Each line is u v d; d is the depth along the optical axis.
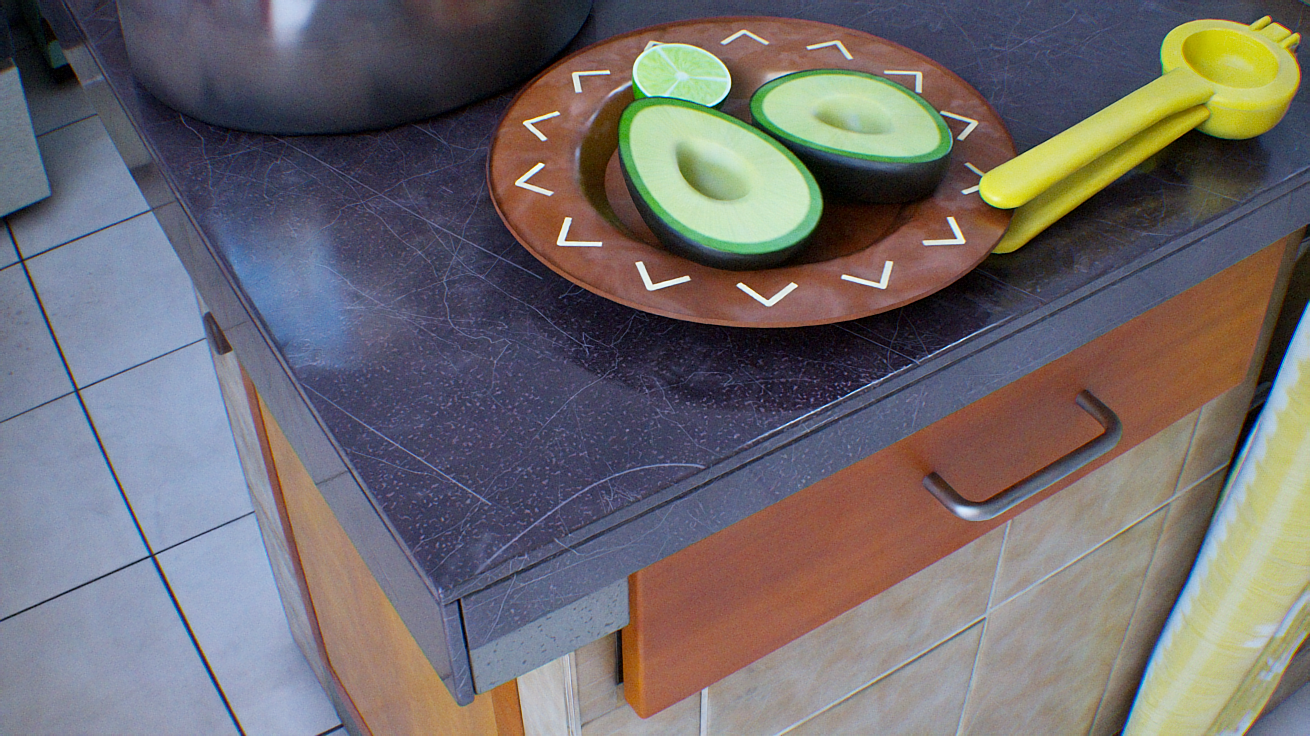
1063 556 0.878
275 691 1.476
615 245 0.576
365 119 0.664
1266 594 0.939
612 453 0.522
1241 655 0.988
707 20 0.701
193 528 1.640
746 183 0.587
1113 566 0.933
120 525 1.642
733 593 0.658
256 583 1.581
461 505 0.505
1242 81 0.666
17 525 1.640
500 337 0.568
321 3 0.622
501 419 0.535
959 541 0.748
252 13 0.626
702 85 0.647
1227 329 0.789
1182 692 1.030
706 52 0.661
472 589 0.486
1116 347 0.725
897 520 0.700
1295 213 0.665
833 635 0.771
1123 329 0.719
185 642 1.520
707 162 0.598
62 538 1.626
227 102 0.662
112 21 0.764
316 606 1.273
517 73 0.691
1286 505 0.883
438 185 0.641
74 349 1.868
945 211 0.589
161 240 2.035
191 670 1.493
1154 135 0.632
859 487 0.664
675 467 0.517
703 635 0.664
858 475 0.658
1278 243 0.767
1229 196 0.631
